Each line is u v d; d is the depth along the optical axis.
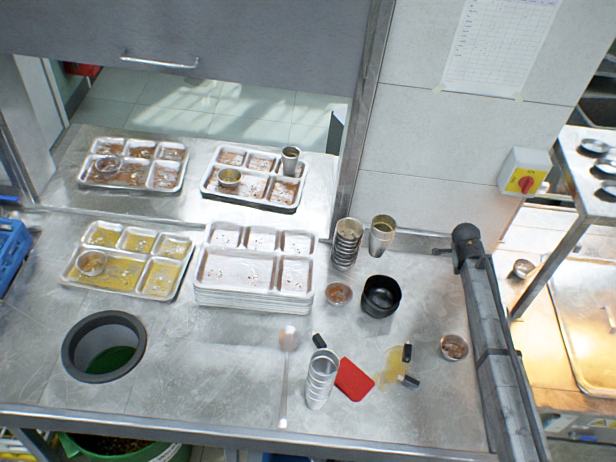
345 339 1.536
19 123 1.581
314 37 1.224
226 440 1.319
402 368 1.491
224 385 1.404
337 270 1.704
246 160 1.951
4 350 1.408
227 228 1.654
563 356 1.551
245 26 1.215
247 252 1.585
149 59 1.298
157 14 1.208
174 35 1.245
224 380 1.414
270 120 3.636
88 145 1.946
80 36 1.264
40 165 1.733
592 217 1.249
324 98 3.880
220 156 1.971
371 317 1.596
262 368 1.448
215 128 3.515
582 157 1.390
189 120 3.544
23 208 1.743
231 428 1.309
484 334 1.160
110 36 1.258
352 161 1.489
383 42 1.212
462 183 1.567
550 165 1.405
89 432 1.341
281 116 3.680
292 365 1.463
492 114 1.377
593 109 2.650
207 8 1.189
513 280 1.726
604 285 1.747
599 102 2.620
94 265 1.605
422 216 1.686
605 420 1.518
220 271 1.542
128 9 1.204
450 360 1.510
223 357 1.458
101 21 1.231
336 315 1.588
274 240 1.644
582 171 1.350
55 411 1.294
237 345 1.487
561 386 1.484
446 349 1.545
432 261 1.771
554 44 1.222
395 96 1.355
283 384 1.408
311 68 1.285
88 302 1.531
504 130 1.412
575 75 1.277
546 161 1.412
